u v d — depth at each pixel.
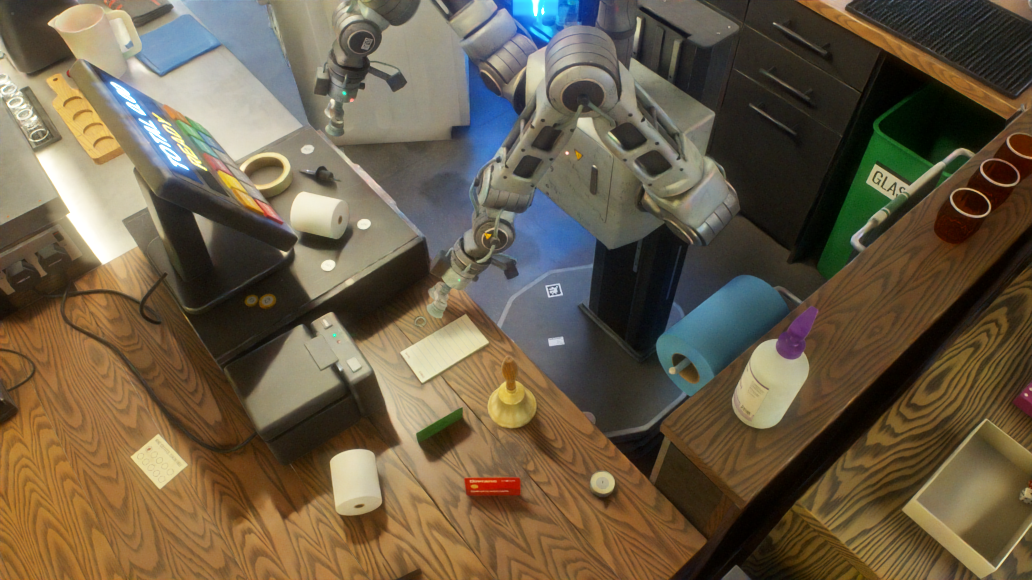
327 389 1.122
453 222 2.630
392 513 1.149
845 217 2.238
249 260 1.277
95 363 1.312
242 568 1.102
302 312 1.237
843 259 2.344
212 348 1.198
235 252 1.288
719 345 1.195
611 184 1.286
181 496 1.168
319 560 1.108
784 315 1.248
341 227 1.321
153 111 1.138
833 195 2.302
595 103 0.972
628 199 1.287
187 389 1.280
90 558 1.111
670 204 1.145
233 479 1.184
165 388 1.281
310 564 1.105
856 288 1.153
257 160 1.420
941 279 1.161
